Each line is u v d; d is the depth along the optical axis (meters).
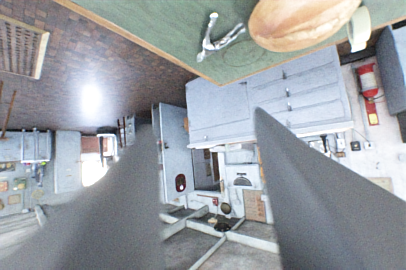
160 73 1.940
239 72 0.430
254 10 0.216
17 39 1.141
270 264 1.556
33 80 1.750
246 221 2.593
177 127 3.249
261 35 0.217
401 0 0.224
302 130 1.257
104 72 1.776
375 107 1.685
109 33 1.224
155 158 0.065
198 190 3.401
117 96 2.505
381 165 1.650
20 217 3.419
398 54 1.274
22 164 4.051
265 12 0.193
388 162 1.615
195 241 2.133
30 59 1.383
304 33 0.190
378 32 1.450
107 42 1.319
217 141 1.783
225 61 0.370
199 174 3.770
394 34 1.287
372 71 1.607
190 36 0.278
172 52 0.319
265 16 0.195
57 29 1.118
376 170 1.675
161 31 0.260
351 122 1.063
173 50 0.313
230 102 1.713
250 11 0.235
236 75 0.447
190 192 3.298
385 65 1.512
